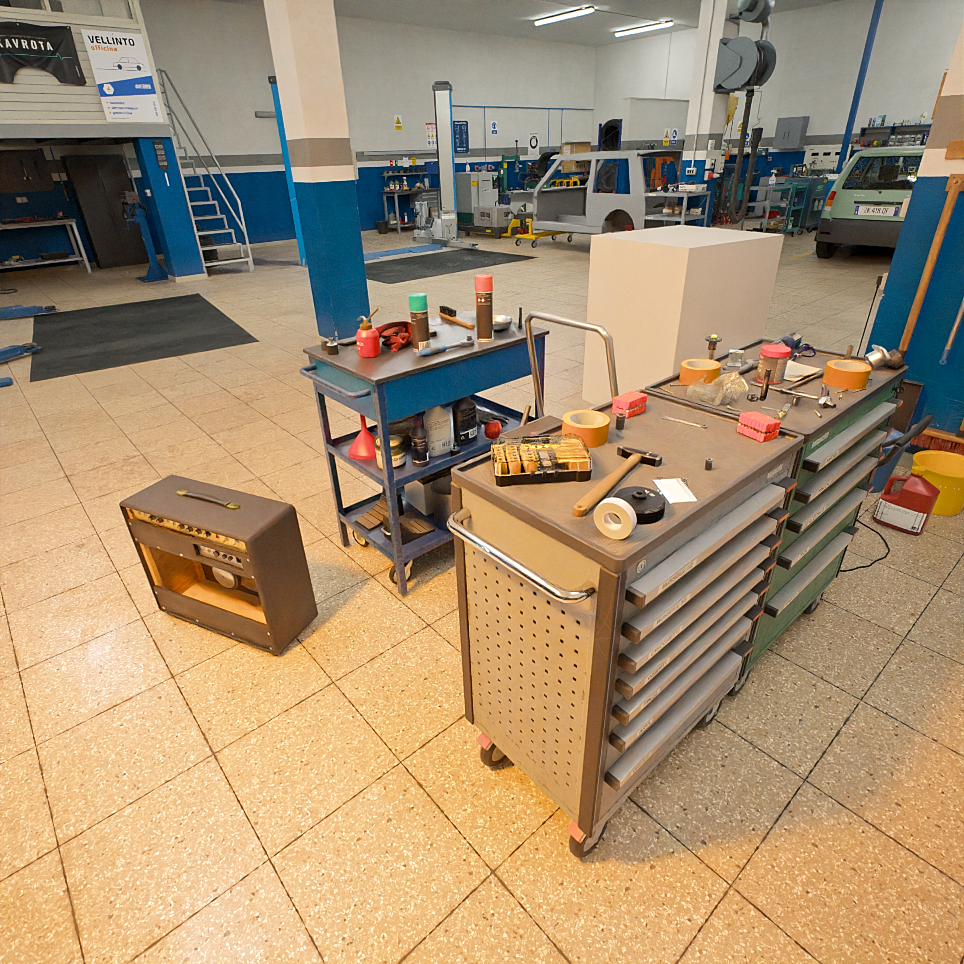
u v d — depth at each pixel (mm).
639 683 1124
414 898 1386
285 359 5213
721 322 3154
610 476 1191
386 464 2038
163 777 1682
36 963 1296
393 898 1388
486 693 1499
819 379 1697
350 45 12053
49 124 7251
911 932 1295
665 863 1437
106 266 10312
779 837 1482
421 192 13664
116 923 1360
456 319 2465
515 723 1434
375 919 1351
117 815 1587
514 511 1127
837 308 6190
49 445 3741
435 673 1988
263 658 2074
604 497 1157
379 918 1352
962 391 2849
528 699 1346
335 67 4538
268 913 1368
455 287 7833
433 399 2075
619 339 3391
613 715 1169
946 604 2204
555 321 1866
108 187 9905
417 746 1744
